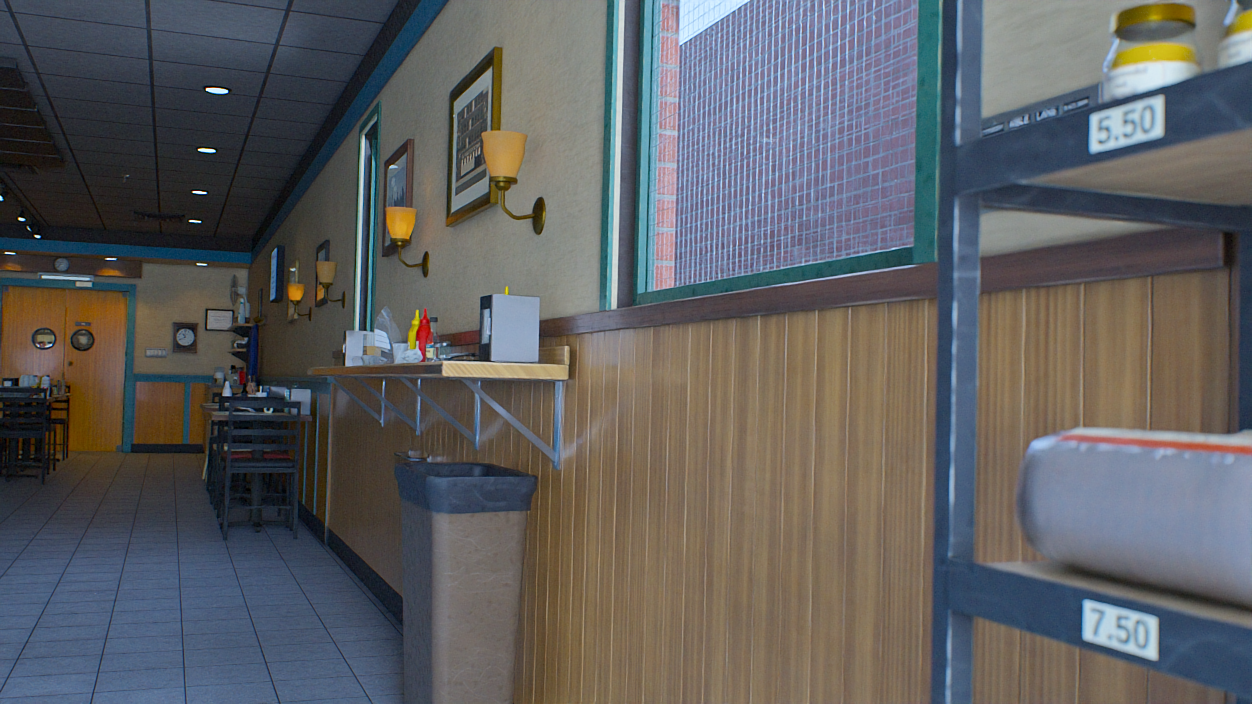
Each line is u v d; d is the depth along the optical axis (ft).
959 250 3.013
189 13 18.262
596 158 9.067
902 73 18.751
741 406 6.629
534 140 10.660
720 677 6.757
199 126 26.520
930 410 4.985
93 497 30.816
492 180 10.208
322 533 23.330
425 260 14.883
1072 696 4.154
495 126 11.775
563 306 9.702
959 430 3.002
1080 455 2.775
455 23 13.910
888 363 5.288
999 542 4.545
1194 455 2.481
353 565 19.843
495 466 10.768
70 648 13.888
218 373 45.612
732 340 6.764
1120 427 3.988
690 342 7.309
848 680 5.504
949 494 2.996
